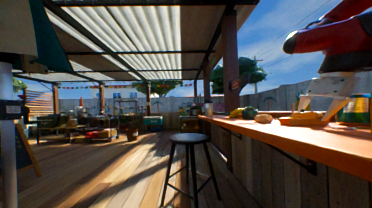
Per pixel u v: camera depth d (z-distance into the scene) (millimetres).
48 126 2862
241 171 1124
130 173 1373
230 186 1101
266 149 773
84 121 4615
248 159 992
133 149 2274
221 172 1353
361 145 148
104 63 3172
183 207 868
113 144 2672
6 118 529
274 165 710
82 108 4744
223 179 1211
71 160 1801
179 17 1616
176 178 1248
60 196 1014
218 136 2042
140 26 1765
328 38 297
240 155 1131
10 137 549
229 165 1377
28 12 525
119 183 1183
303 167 498
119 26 1754
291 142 189
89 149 2337
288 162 613
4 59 538
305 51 350
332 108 305
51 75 4095
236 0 1216
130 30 1877
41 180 1269
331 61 297
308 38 322
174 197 972
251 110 617
